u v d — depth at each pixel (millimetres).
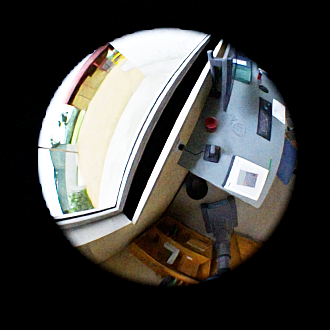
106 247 337
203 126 603
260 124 381
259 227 660
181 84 420
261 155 393
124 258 524
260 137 399
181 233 1203
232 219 853
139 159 492
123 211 542
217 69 519
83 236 201
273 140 340
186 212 1298
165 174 591
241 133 473
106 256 375
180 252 783
